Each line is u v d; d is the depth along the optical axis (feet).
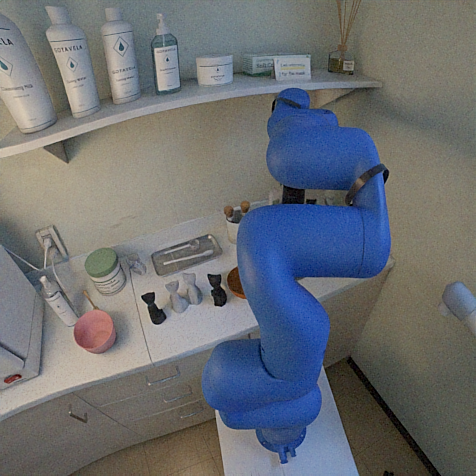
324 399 2.269
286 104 1.984
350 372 4.714
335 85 2.334
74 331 2.143
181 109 2.570
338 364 4.848
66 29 1.370
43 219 2.447
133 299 2.720
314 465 1.817
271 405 1.344
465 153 2.002
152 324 2.517
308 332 0.992
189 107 2.595
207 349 2.519
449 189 2.267
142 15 1.869
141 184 2.830
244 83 2.156
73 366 2.085
